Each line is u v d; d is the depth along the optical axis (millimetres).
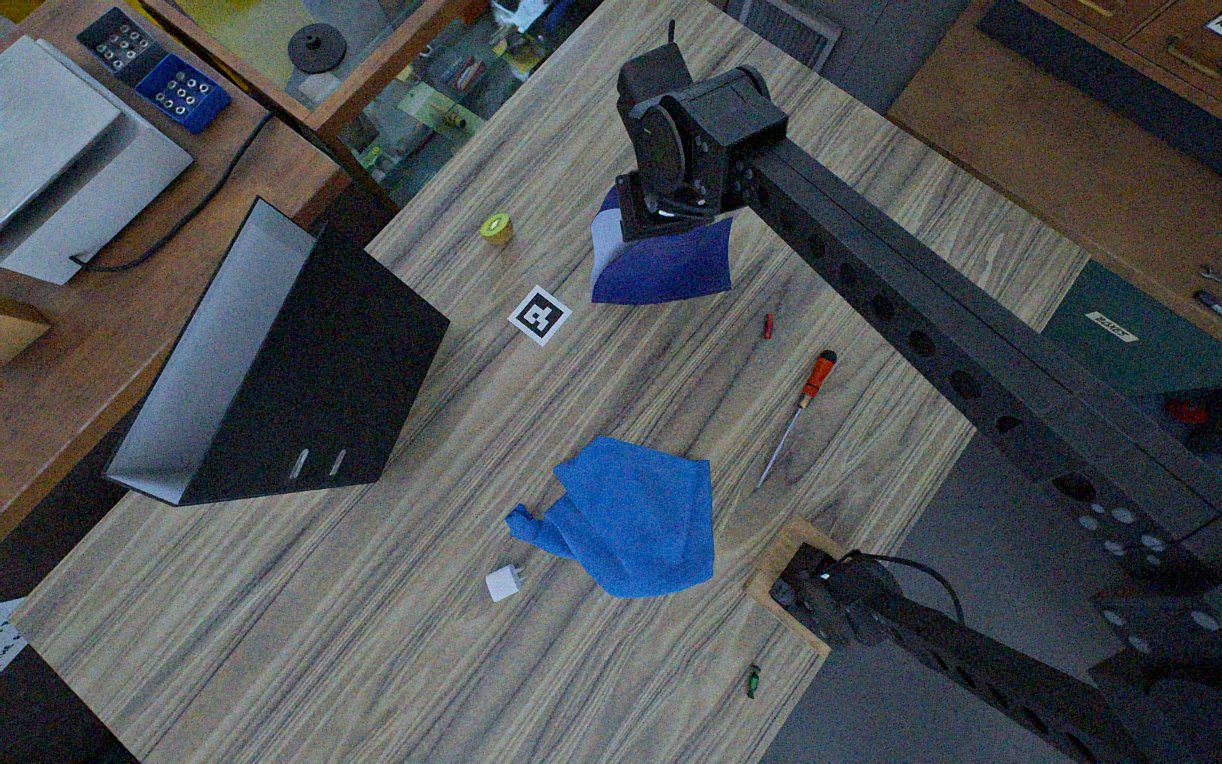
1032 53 932
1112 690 172
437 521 671
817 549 609
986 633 1442
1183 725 152
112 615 647
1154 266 865
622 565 642
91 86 639
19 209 578
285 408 443
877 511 675
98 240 662
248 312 449
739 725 624
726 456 689
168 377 395
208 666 635
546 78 806
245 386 389
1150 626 157
